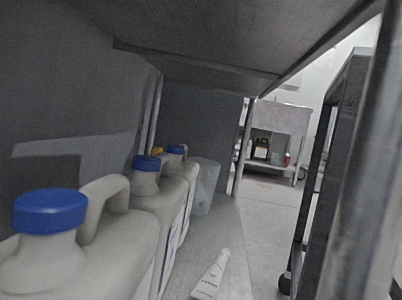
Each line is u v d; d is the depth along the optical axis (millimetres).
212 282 511
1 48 418
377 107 134
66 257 187
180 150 611
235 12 328
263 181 2610
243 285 544
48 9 501
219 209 986
